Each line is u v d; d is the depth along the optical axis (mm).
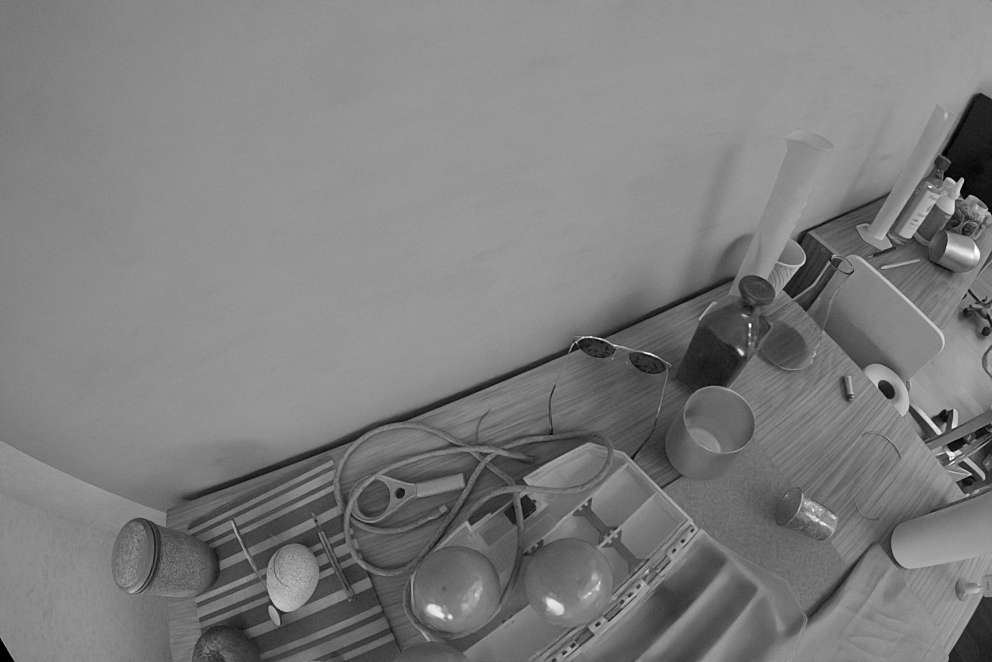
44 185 95
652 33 248
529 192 315
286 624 262
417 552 339
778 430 428
